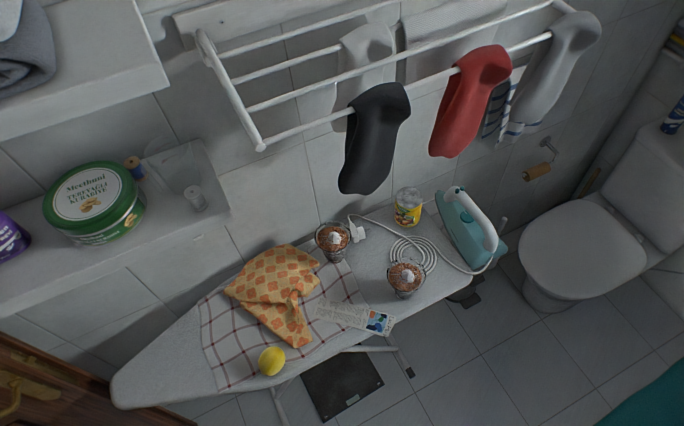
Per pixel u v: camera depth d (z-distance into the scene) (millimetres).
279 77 881
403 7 897
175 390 1062
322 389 1839
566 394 1823
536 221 1774
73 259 741
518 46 663
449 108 688
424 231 1296
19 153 746
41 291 721
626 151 1673
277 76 877
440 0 928
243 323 1152
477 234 1220
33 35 505
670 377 1839
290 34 698
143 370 1091
